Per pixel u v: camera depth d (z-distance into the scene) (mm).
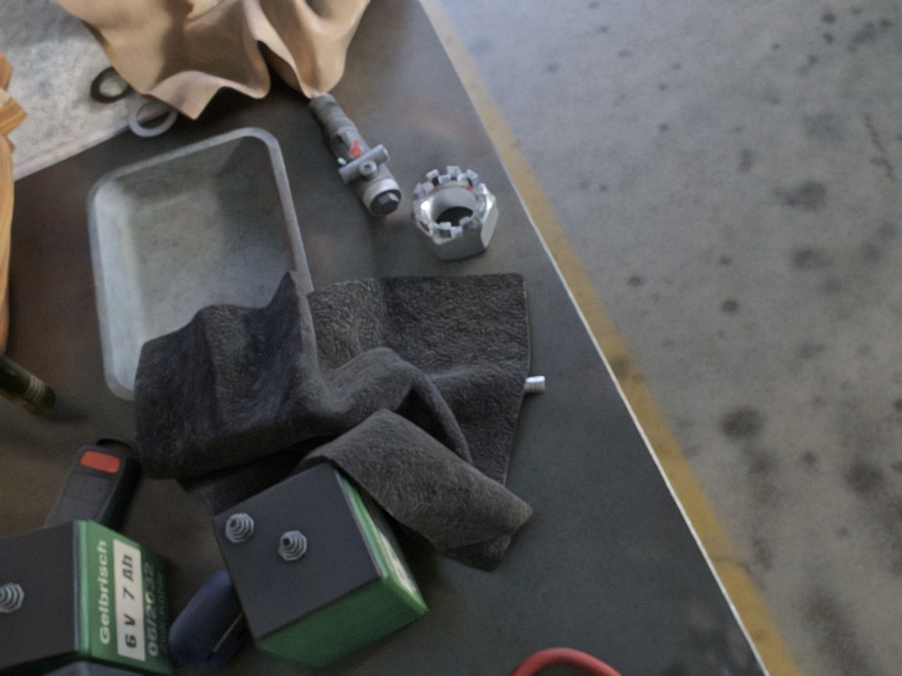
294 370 488
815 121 1574
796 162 1547
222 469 538
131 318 595
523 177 1620
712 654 468
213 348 522
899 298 1423
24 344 610
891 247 1459
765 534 1313
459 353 551
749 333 1438
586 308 1499
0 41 724
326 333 538
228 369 518
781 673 1237
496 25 1770
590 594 489
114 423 575
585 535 502
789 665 1239
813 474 1336
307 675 495
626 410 527
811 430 1362
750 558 1303
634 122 1630
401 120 636
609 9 1742
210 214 626
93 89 682
